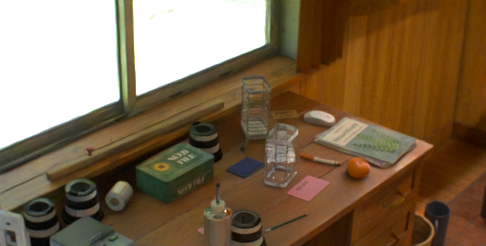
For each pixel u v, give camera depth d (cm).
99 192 231.6
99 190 232.6
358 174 239.0
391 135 263.2
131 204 226.3
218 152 249.5
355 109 345.4
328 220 221.8
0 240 201.6
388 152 252.8
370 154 251.5
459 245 336.7
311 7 280.2
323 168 246.4
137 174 230.7
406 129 389.6
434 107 406.7
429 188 380.7
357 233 243.6
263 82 262.5
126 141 237.3
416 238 314.0
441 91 407.3
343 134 263.3
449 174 392.9
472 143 422.5
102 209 222.4
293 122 273.8
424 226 308.9
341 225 242.6
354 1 311.3
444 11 382.2
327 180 240.0
